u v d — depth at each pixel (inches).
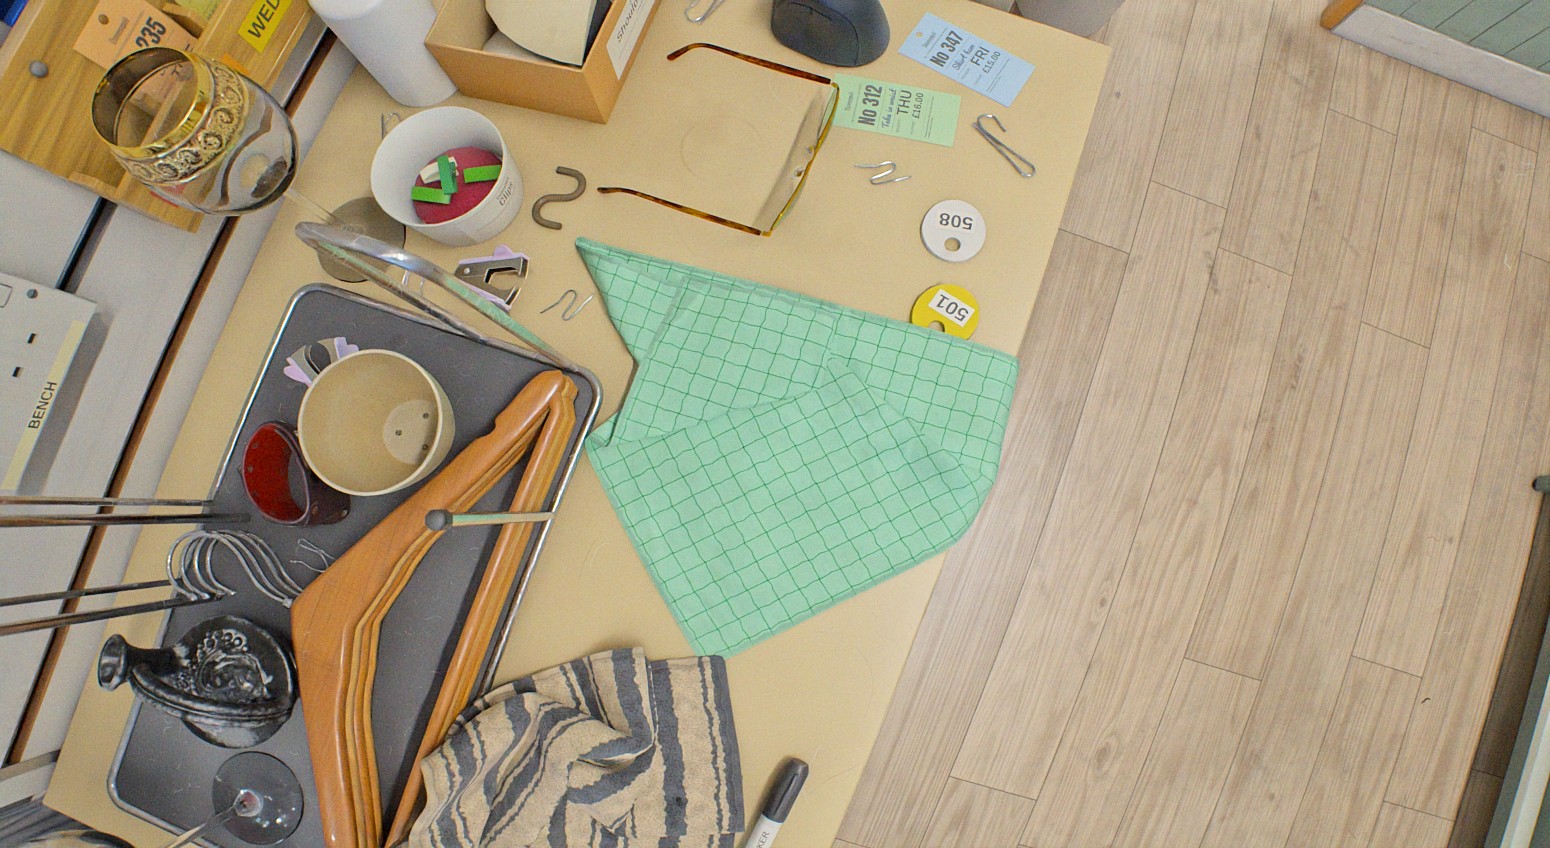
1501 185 58.83
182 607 19.65
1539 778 47.34
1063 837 52.73
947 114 21.78
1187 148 59.05
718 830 18.40
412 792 17.44
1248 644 54.34
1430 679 53.87
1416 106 59.69
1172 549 55.23
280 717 17.39
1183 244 58.05
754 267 21.25
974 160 21.63
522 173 21.61
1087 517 55.54
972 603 54.85
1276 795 52.93
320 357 20.49
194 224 17.21
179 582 19.46
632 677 18.89
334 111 21.92
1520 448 56.04
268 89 17.74
